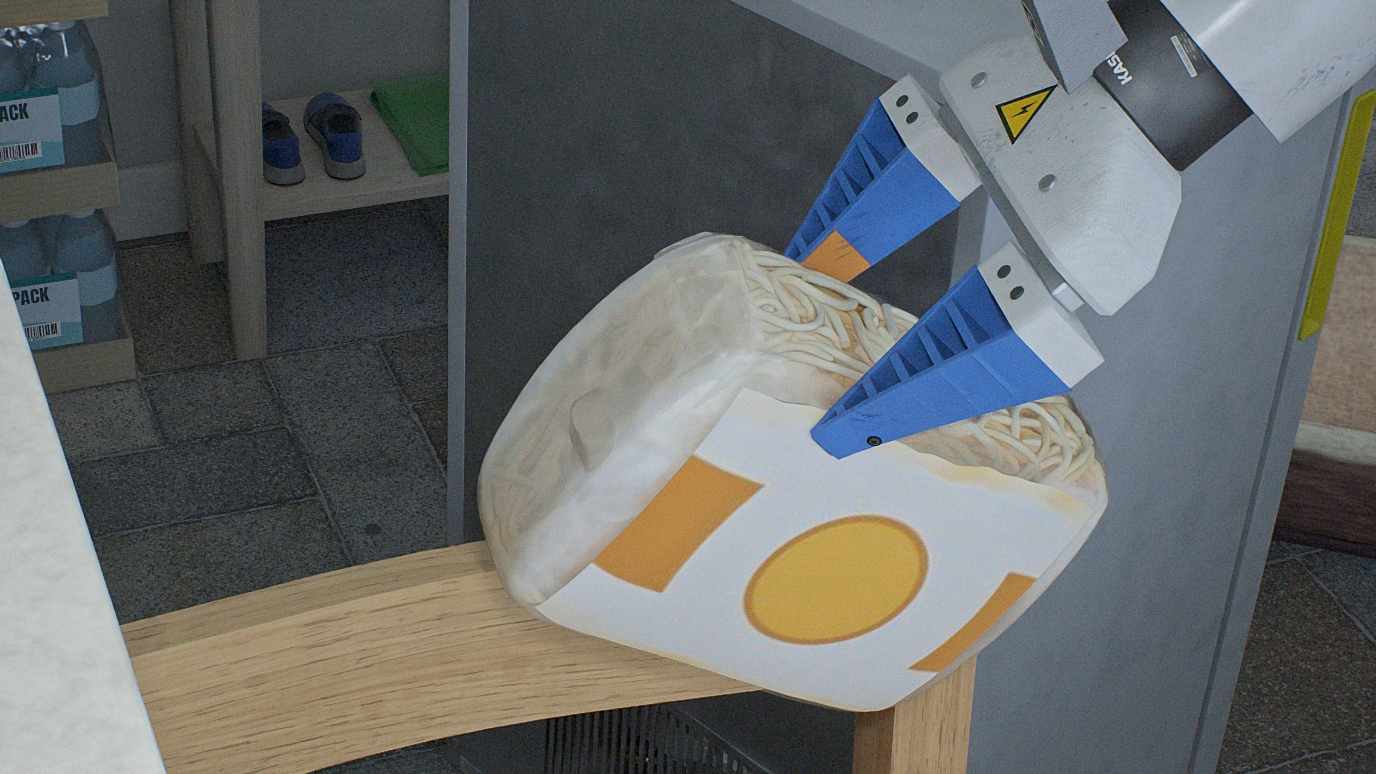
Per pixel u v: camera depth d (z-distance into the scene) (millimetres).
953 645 821
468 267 1872
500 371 1893
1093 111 710
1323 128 1744
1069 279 692
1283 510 2470
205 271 2819
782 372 716
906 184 774
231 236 2588
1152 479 1798
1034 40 751
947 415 713
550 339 1831
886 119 799
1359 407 2638
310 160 2677
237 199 2566
